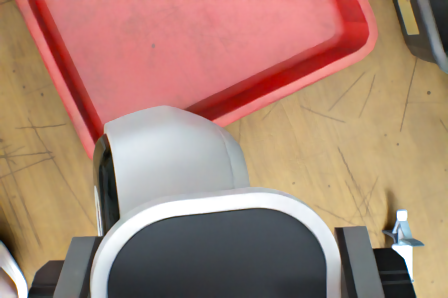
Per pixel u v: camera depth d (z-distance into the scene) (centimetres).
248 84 49.8
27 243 48.9
